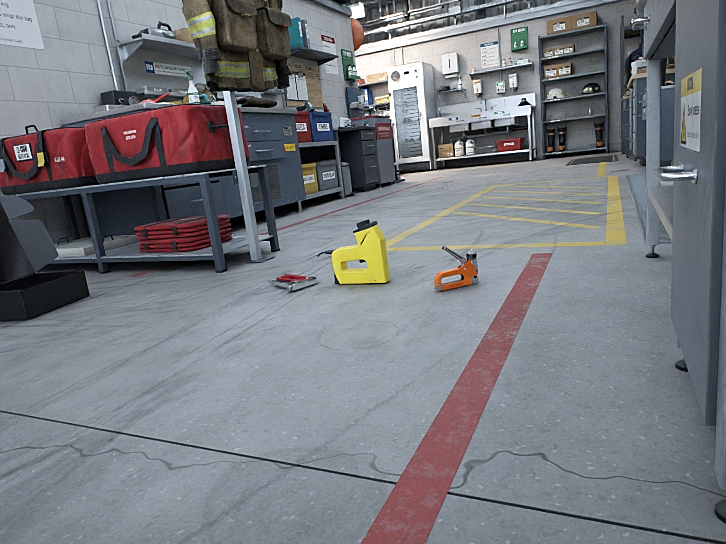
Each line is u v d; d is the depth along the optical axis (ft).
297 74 19.525
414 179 24.505
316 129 16.903
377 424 2.951
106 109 10.580
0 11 10.086
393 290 5.707
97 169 8.467
